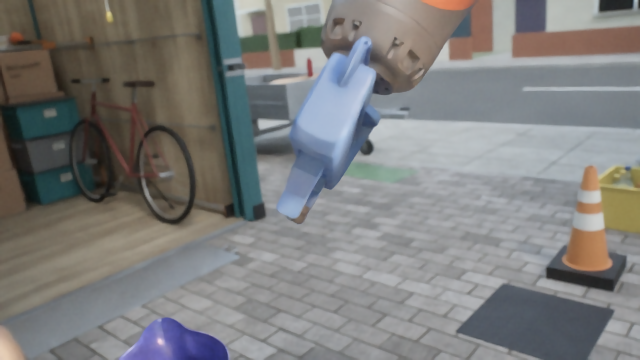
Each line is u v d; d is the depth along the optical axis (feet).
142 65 12.628
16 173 13.223
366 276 8.267
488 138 16.629
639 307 6.723
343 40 1.386
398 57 1.367
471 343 6.321
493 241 9.081
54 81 15.018
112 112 14.234
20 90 14.325
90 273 9.232
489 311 6.939
